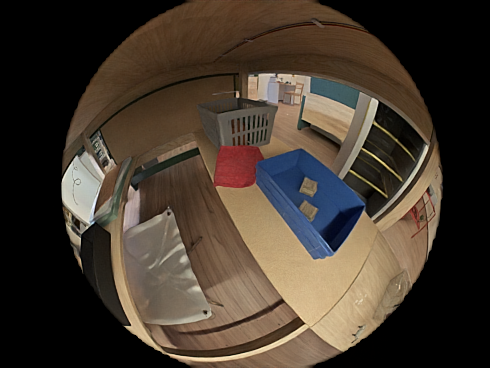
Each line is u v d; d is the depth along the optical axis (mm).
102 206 219
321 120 1197
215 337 184
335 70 216
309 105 1232
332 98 943
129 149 547
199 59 345
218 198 770
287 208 266
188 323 219
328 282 177
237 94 2579
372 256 185
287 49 251
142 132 558
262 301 363
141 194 759
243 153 481
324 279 185
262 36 161
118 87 135
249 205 339
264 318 293
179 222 633
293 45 199
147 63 135
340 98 851
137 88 298
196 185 846
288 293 176
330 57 189
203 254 518
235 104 672
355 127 477
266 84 3068
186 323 215
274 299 367
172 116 640
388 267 124
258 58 454
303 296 165
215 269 470
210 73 516
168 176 914
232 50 295
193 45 164
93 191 364
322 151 1227
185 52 201
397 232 431
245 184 382
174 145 727
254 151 486
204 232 605
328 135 1424
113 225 226
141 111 459
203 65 450
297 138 1412
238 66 558
